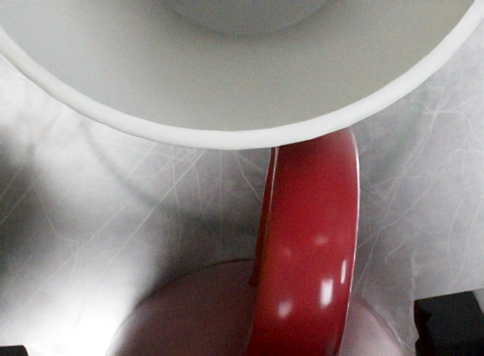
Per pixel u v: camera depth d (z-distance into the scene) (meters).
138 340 0.193
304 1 0.224
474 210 0.235
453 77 0.232
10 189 0.232
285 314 0.148
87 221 0.233
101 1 0.173
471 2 0.121
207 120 0.127
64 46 0.135
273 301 0.148
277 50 0.191
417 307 0.160
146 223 0.233
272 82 0.155
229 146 0.122
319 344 0.149
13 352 0.155
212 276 0.222
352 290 0.234
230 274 0.221
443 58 0.121
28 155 0.232
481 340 0.147
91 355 0.236
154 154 0.232
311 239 0.149
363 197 0.234
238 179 0.233
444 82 0.232
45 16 0.138
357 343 0.187
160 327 0.193
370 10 0.173
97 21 0.160
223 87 0.153
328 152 0.161
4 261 0.234
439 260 0.236
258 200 0.233
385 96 0.122
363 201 0.234
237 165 0.233
